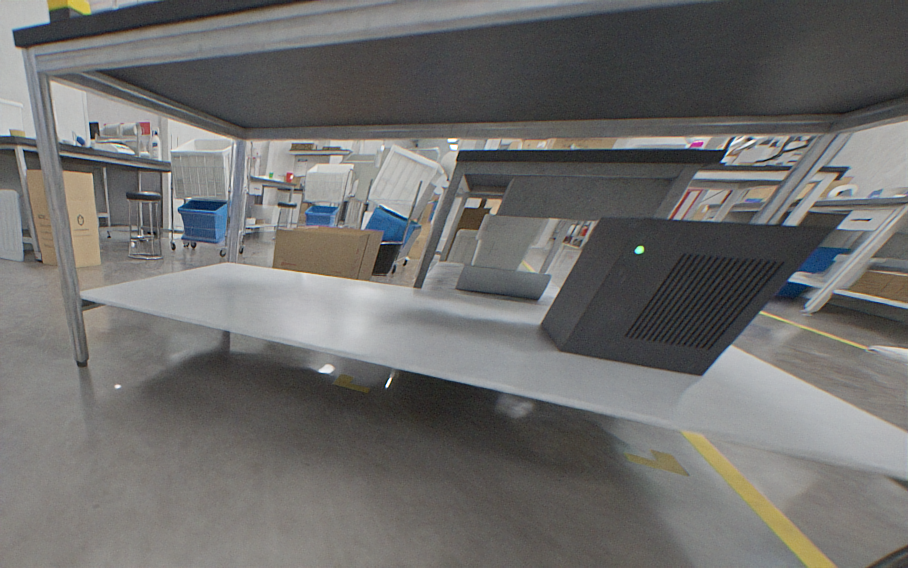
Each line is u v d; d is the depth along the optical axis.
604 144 1.619
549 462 0.939
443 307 1.294
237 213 1.815
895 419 1.278
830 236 3.737
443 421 1.095
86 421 0.990
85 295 1.169
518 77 0.843
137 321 1.796
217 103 1.233
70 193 2.694
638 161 1.225
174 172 3.777
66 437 0.921
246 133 1.643
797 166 1.025
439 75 0.861
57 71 0.857
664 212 1.264
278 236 2.482
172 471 0.829
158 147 3.703
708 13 0.548
